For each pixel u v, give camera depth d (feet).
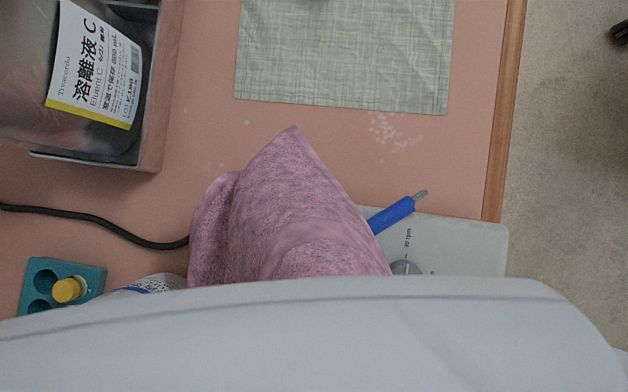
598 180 4.254
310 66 1.703
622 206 4.240
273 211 1.044
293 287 0.165
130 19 1.704
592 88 4.276
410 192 1.680
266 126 1.707
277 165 1.277
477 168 1.673
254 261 0.975
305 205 1.045
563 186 4.265
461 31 1.687
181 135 1.719
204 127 1.716
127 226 1.719
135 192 1.720
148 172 1.720
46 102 1.200
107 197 1.724
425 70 1.686
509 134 1.679
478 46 1.683
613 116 4.262
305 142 1.381
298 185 1.161
